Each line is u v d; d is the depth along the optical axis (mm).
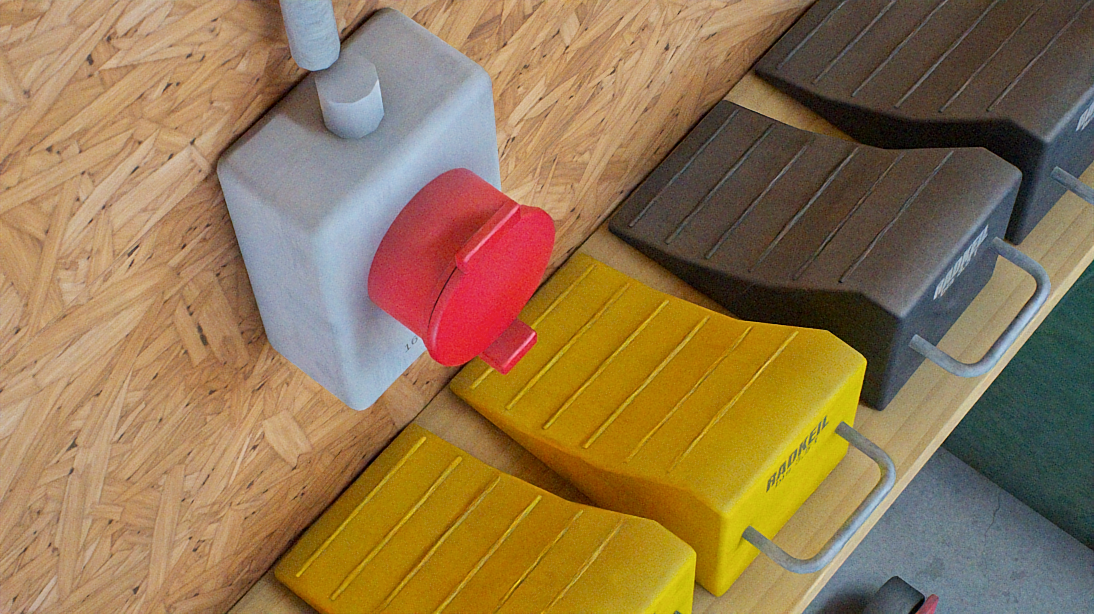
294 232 836
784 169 1226
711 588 1120
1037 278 1151
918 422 1178
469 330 885
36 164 756
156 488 982
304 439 1086
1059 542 2127
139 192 822
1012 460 2091
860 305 1104
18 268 785
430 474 1151
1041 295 1144
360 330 904
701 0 1176
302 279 872
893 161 1182
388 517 1139
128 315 870
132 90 778
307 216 832
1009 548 2125
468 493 1134
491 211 868
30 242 781
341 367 926
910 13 1291
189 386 949
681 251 1212
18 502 886
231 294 931
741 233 1202
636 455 1093
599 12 1074
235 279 926
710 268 1193
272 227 850
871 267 1107
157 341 902
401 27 877
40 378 842
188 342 925
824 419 1073
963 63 1233
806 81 1276
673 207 1236
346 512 1149
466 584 1084
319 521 1150
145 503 981
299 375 1036
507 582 1069
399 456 1165
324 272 851
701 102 1271
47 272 802
